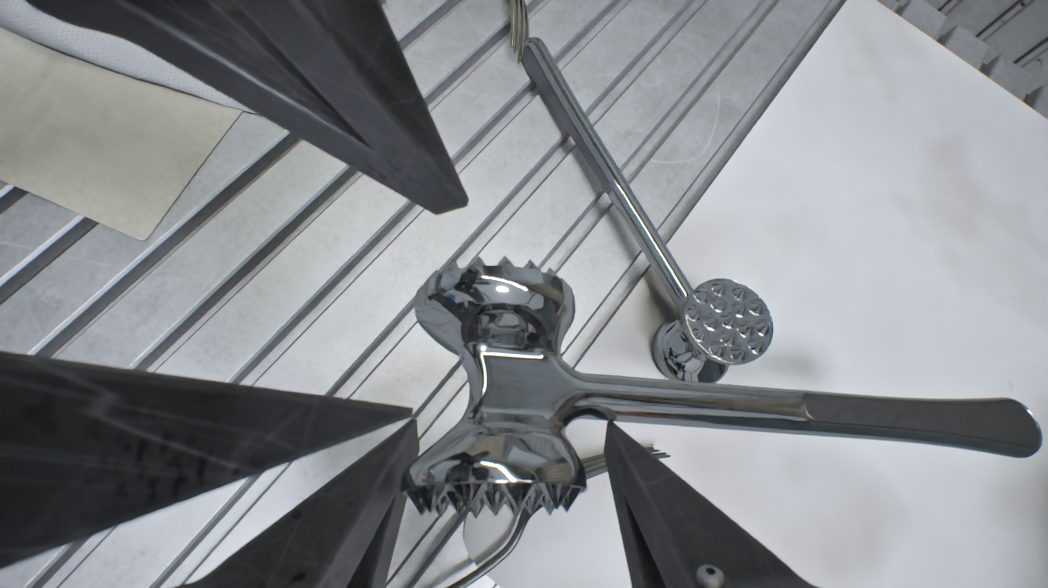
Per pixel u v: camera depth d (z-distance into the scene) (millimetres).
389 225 293
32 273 265
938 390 299
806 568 259
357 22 72
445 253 288
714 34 363
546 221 302
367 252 292
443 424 261
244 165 288
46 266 269
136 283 273
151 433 51
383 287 278
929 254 327
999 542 276
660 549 99
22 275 260
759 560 90
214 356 256
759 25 371
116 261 263
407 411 86
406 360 268
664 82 344
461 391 267
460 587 227
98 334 252
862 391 292
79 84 284
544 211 304
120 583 223
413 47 326
